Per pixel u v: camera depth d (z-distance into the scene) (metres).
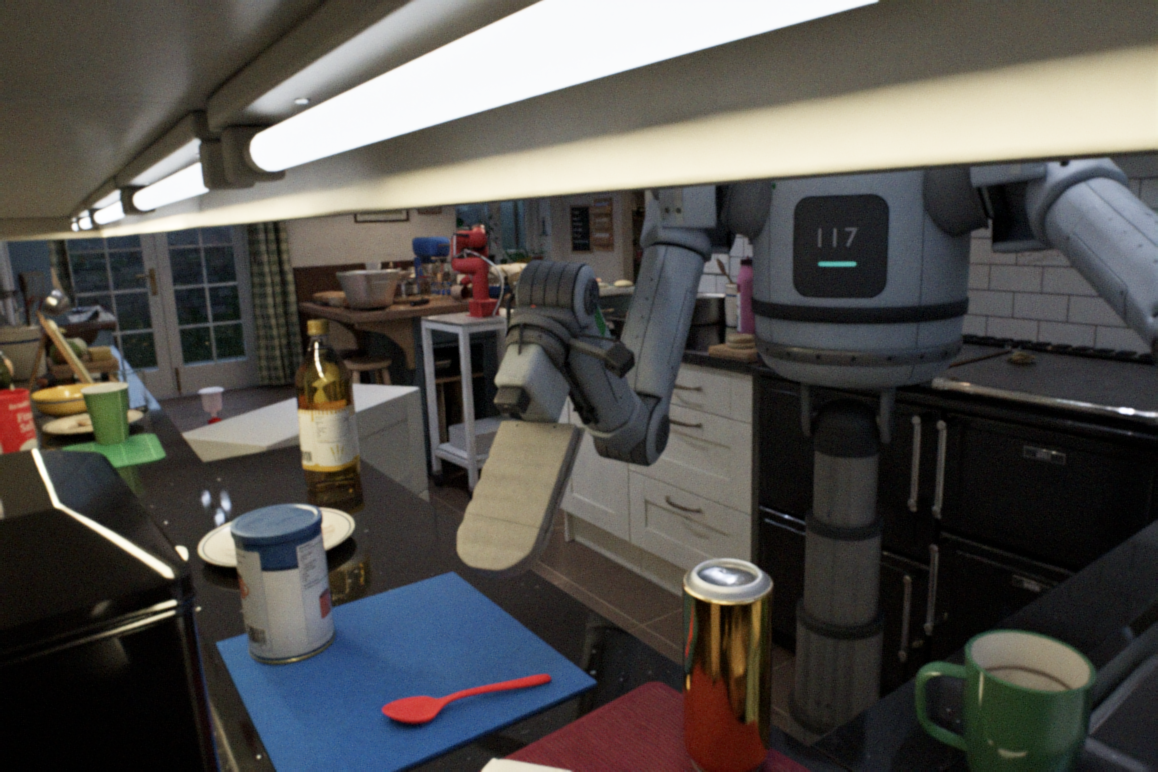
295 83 0.260
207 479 1.349
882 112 0.156
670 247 1.185
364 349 4.477
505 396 0.766
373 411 2.539
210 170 0.400
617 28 0.128
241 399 6.343
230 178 0.358
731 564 0.590
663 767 0.595
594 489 3.060
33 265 3.825
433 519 1.133
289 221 6.747
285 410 2.504
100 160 0.620
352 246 7.100
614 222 7.641
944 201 1.027
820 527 1.226
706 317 3.054
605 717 0.659
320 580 0.771
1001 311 2.291
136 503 0.525
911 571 1.912
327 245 6.968
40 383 2.228
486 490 0.787
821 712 1.271
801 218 1.091
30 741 0.380
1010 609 1.706
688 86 0.199
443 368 4.188
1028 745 0.528
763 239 1.168
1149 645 0.837
